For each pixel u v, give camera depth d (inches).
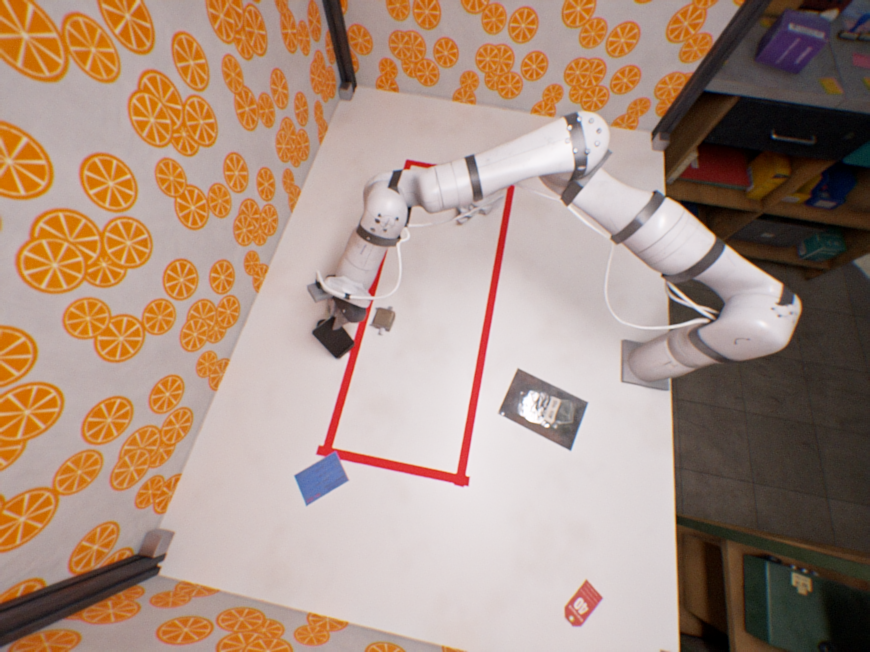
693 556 48.86
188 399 27.79
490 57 38.46
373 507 28.11
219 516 27.74
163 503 27.33
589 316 34.16
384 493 28.47
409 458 29.43
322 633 23.38
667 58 35.20
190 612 22.53
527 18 34.46
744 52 42.95
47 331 17.16
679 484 58.67
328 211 38.03
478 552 27.13
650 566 26.96
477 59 38.93
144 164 20.37
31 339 16.57
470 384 31.67
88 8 16.22
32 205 15.61
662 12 31.96
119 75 18.09
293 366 32.02
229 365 31.97
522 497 28.51
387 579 26.43
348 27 38.55
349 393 31.24
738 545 39.07
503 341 33.14
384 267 35.73
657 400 31.41
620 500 28.54
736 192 59.35
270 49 29.20
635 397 31.47
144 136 20.04
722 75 41.44
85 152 17.26
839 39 44.07
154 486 26.06
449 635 25.30
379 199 19.42
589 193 21.76
